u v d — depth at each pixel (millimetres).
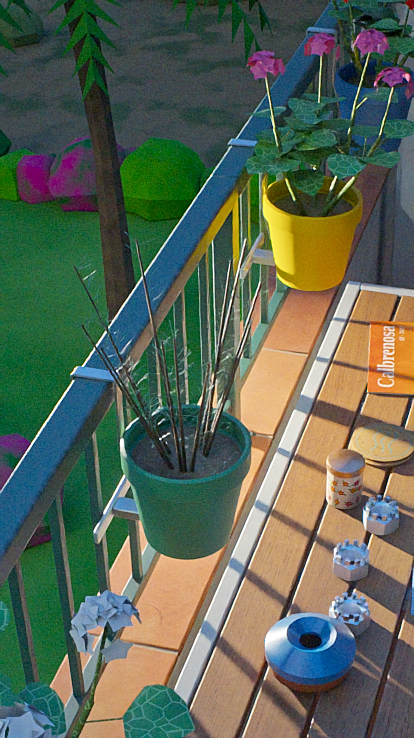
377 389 2022
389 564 1732
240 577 1731
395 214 2834
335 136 1935
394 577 1713
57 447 1376
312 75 2167
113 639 1699
